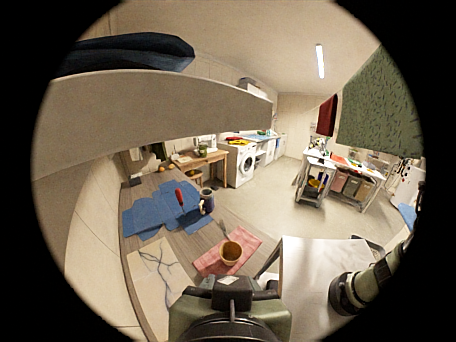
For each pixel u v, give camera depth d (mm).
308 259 315
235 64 1758
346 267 220
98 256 161
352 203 1454
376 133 153
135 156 865
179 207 632
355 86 227
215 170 2502
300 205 1638
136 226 450
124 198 638
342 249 301
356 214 1189
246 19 603
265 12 471
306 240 402
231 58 1523
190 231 483
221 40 1005
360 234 843
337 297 123
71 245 86
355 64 688
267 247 409
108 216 362
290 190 2060
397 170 1138
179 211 601
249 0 354
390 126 98
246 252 393
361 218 1078
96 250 167
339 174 1482
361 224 979
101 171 446
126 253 305
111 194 508
